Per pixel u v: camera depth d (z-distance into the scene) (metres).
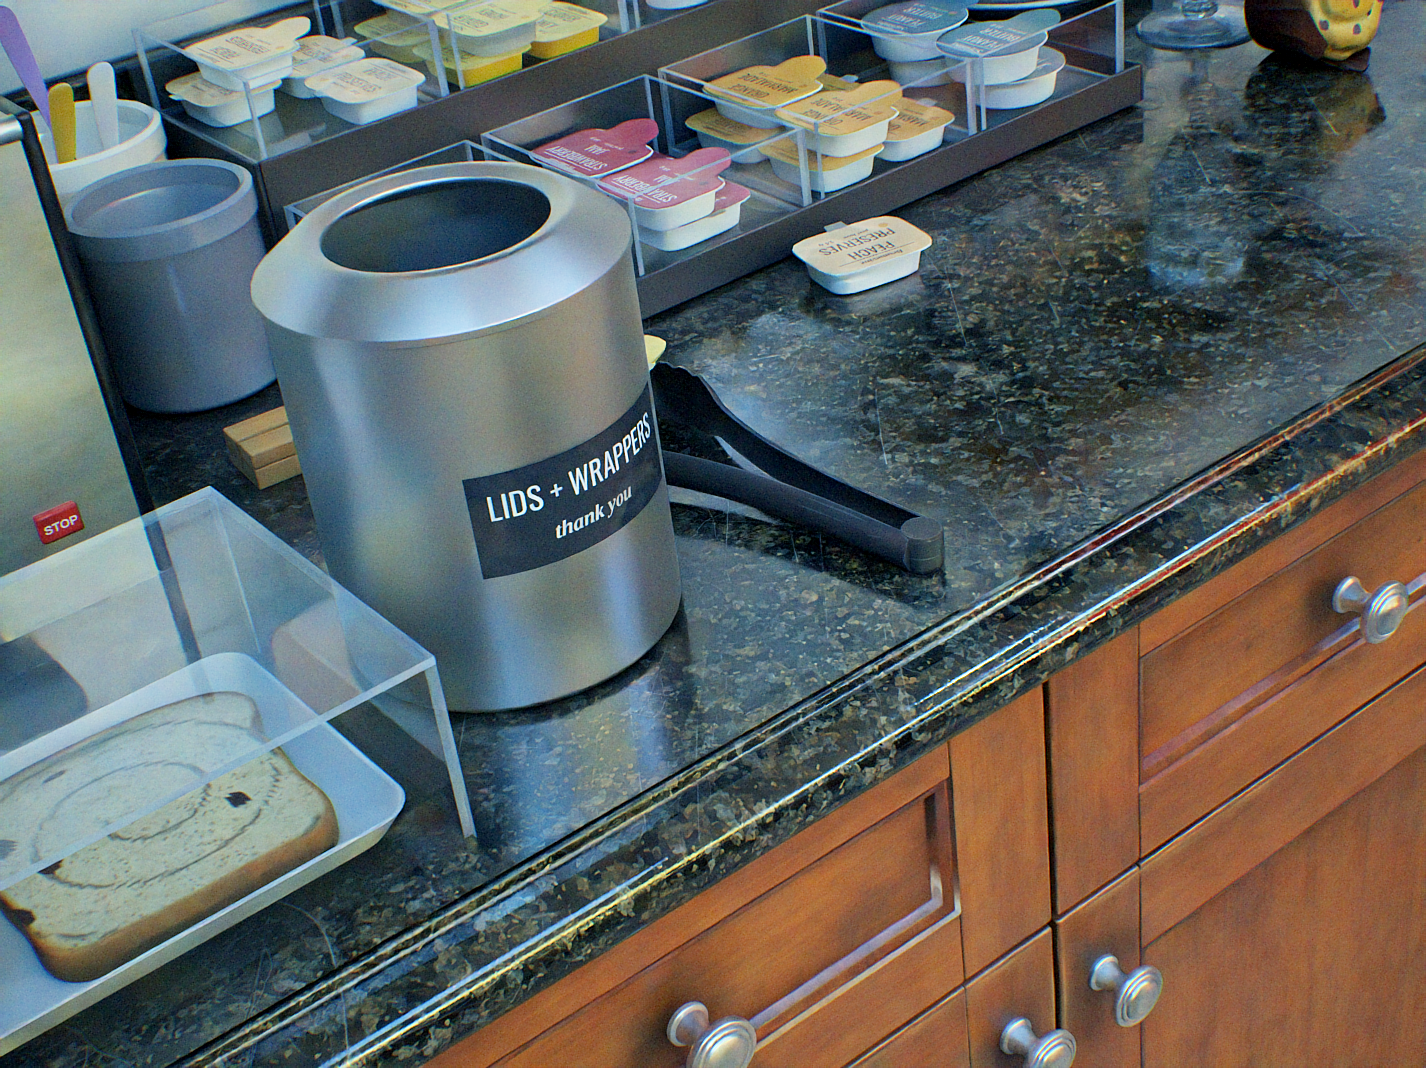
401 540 0.684
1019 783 0.814
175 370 0.937
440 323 0.639
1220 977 0.994
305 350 0.658
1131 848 0.884
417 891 0.647
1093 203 1.039
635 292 0.699
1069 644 0.748
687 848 0.665
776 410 0.891
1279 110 1.115
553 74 1.071
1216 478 0.809
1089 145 1.105
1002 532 0.785
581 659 0.716
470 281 0.645
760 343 0.948
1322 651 0.931
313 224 0.694
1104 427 0.845
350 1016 0.612
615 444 0.692
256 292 0.679
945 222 1.040
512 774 0.692
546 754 0.700
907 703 0.714
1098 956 0.901
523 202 0.745
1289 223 0.991
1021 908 0.848
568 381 0.666
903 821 0.788
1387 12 1.226
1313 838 1.000
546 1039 0.707
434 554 0.684
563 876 0.653
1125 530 0.784
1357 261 0.947
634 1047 0.738
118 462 0.781
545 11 1.122
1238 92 1.144
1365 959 1.087
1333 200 1.008
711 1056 0.715
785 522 0.810
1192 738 0.889
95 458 0.774
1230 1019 1.017
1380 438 0.834
